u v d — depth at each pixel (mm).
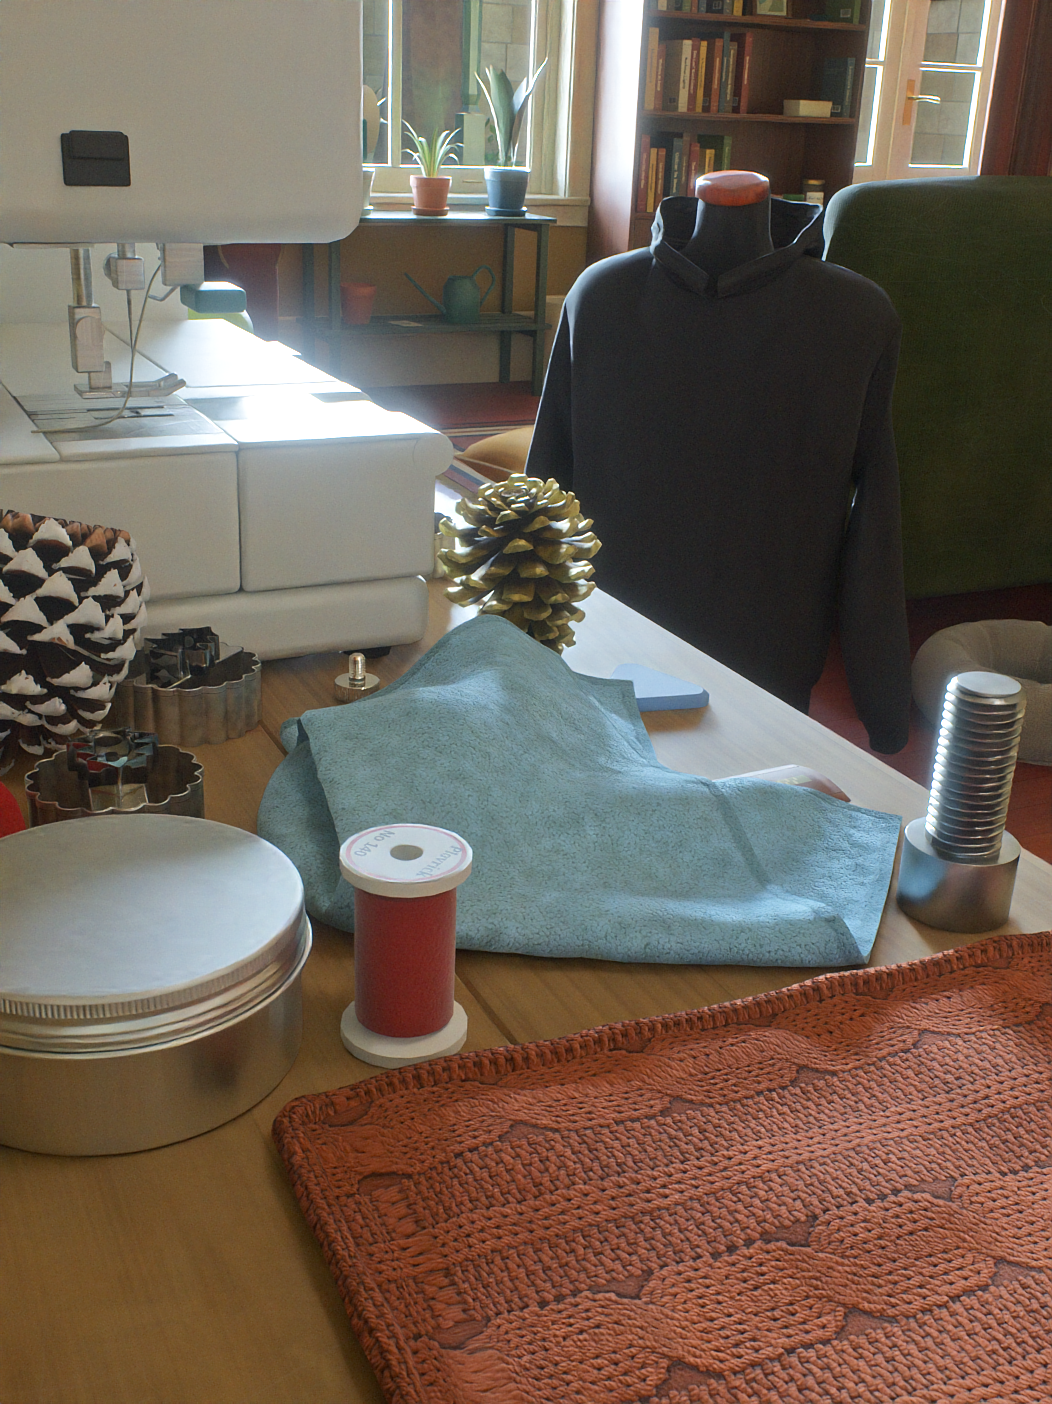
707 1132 309
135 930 312
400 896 318
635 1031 336
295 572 538
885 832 449
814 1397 246
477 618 519
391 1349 247
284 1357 257
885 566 2188
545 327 5069
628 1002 363
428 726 425
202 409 579
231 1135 311
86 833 352
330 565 543
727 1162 300
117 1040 292
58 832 352
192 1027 298
